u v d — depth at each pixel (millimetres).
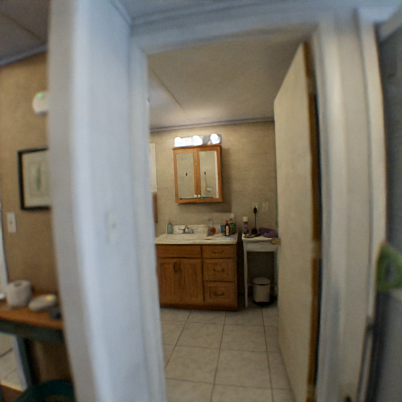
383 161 892
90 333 737
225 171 2910
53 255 1236
